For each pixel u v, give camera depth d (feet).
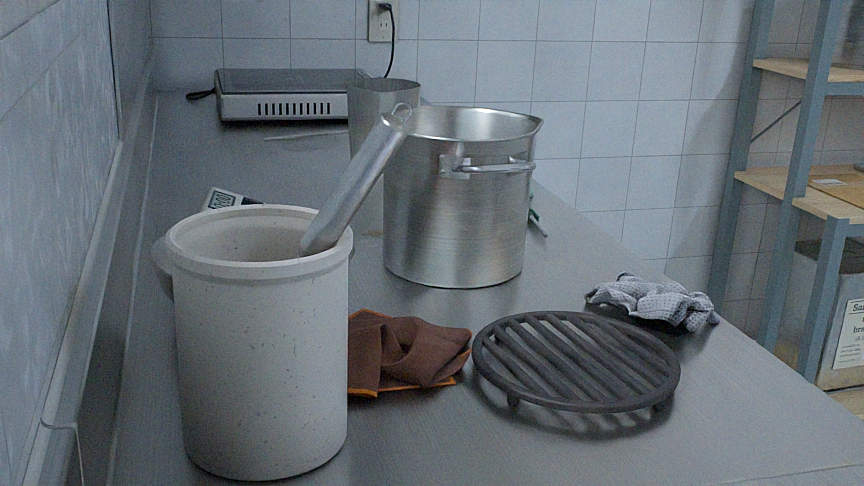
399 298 2.919
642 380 2.445
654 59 7.265
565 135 7.288
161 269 2.511
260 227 2.099
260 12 6.297
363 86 4.535
